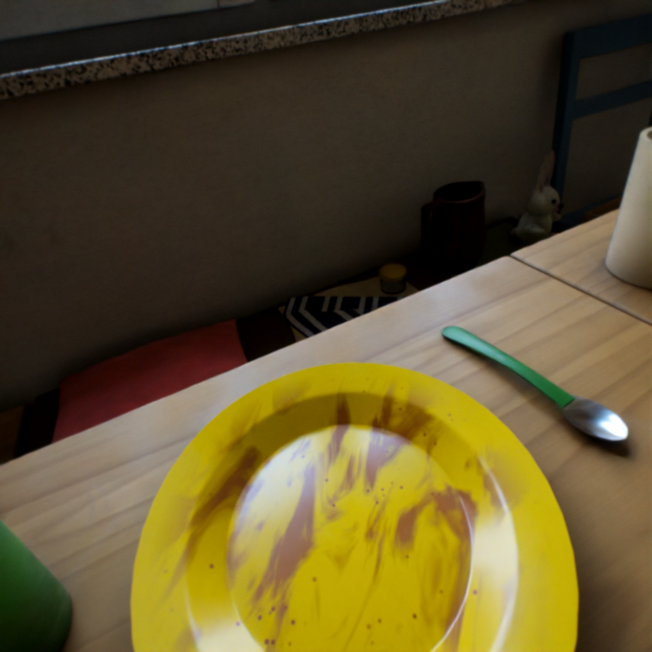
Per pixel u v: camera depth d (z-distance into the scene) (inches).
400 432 9.36
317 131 30.46
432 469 8.57
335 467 8.91
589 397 9.70
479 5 29.66
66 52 24.93
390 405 9.63
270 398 10.03
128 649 6.87
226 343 29.65
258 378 11.78
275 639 6.55
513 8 32.44
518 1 30.86
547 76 37.39
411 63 31.01
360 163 33.42
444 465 8.54
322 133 30.71
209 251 31.49
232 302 34.75
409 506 8.00
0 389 29.76
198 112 26.34
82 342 30.70
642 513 7.49
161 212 28.46
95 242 27.56
